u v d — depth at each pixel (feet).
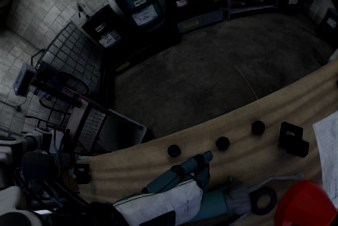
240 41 4.265
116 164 1.093
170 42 5.501
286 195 0.409
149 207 0.274
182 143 0.925
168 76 5.090
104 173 1.112
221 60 4.337
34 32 3.485
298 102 0.591
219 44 4.661
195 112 4.048
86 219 0.195
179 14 4.937
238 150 0.732
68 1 3.241
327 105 0.396
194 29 5.691
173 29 5.939
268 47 3.567
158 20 4.632
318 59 2.082
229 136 0.796
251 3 4.252
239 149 0.731
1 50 1.858
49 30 4.042
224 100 3.766
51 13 3.256
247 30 4.303
